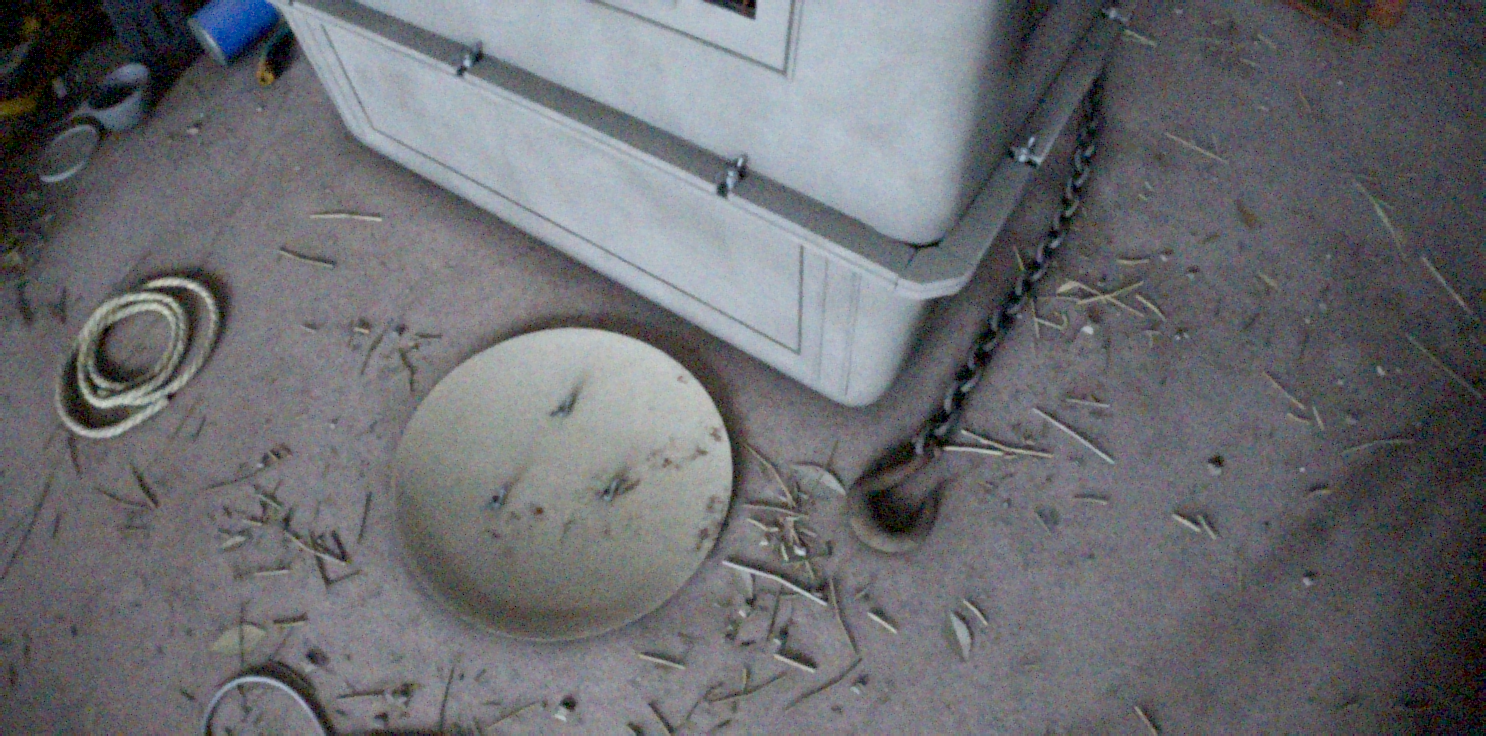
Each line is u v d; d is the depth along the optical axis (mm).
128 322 960
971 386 886
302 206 1054
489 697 740
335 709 727
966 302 970
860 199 616
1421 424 882
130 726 702
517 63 723
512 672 753
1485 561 785
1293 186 1086
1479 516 815
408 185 1069
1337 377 918
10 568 780
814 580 802
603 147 692
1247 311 968
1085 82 724
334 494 843
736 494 848
